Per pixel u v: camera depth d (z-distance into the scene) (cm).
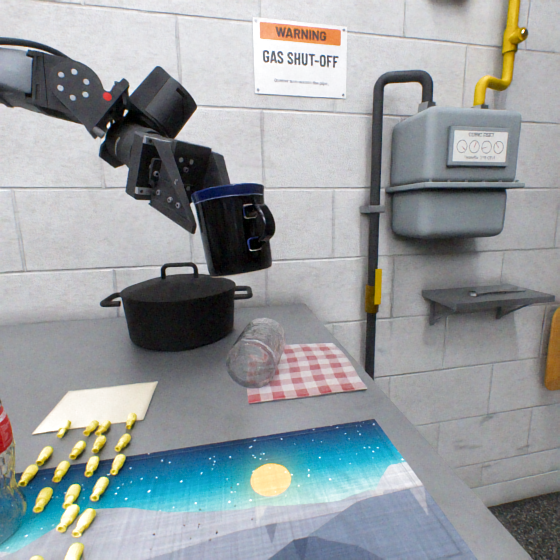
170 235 86.5
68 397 47.9
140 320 62.4
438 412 115.1
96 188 81.0
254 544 26.3
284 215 91.8
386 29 88.7
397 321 105.3
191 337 63.6
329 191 93.2
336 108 89.6
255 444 37.6
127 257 85.3
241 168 87.2
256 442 37.9
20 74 35.4
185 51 79.8
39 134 76.6
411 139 83.6
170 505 29.9
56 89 36.3
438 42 92.2
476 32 94.0
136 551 25.8
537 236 110.7
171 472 33.7
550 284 115.4
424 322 107.4
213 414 43.5
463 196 82.2
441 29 91.8
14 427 41.4
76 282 83.8
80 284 84.1
